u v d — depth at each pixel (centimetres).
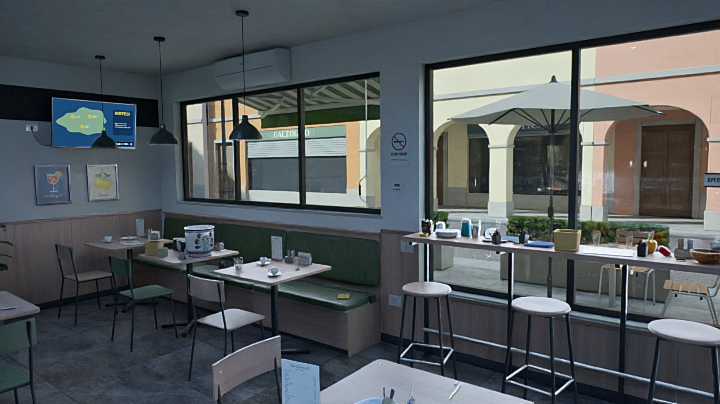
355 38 442.7
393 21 406.9
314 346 434.7
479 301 382.7
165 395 345.4
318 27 422.4
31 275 544.7
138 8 365.9
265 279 371.3
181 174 645.2
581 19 325.4
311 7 368.0
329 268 412.6
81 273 535.3
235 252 486.2
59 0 346.3
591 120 604.3
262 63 489.2
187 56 530.0
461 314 394.4
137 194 637.3
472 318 388.6
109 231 610.1
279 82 507.5
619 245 512.1
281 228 517.9
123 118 605.3
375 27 424.3
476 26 371.0
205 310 540.4
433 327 411.4
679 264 269.9
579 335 339.0
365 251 444.9
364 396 183.7
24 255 538.6
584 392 339.0
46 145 549.2
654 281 538.1
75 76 573.1
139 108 634.5
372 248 440.2
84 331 480.9
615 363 326.0
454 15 381.5
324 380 366.5
